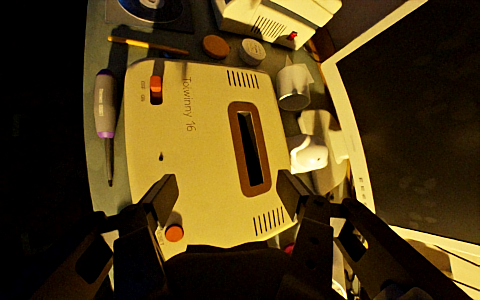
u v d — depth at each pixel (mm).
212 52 229
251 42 263
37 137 639
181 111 139
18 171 581
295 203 76
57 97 705
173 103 137
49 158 656
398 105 182
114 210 149
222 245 137
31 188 599
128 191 160
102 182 148
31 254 555
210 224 136
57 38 727
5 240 518
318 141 197
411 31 147
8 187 553
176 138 134
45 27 700
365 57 204
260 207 163
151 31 198
